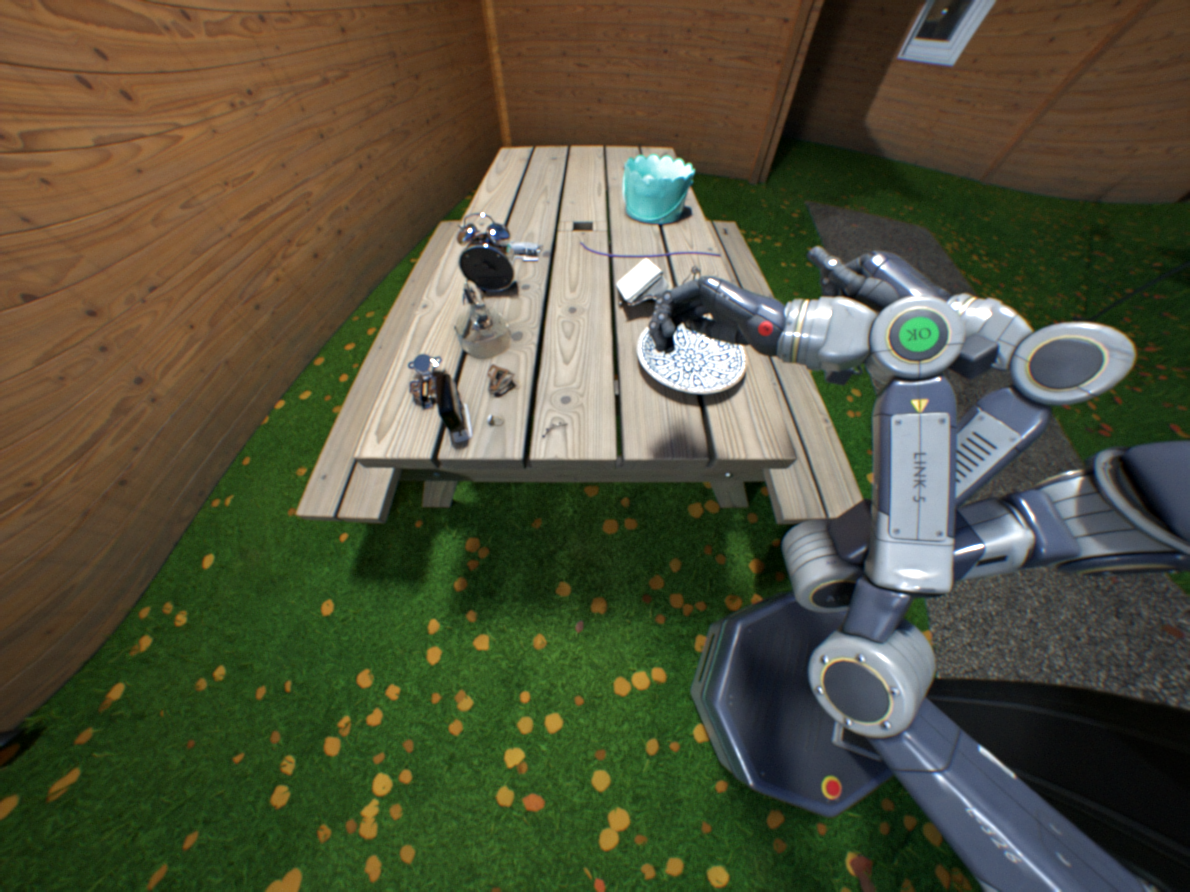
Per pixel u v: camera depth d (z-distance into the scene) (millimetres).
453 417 487
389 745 861
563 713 925
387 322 1151
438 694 941
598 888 684
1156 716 291
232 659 946
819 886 687
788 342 289
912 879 687
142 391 970
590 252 837
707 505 1270
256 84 1070
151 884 680
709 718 797
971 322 256
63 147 744
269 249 1316
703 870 716
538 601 1090
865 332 253
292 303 1492
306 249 1492
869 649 253
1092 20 2616
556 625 1053
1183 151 3096
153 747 804
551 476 940
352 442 888
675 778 837
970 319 257
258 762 804
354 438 895
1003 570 312
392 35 1558
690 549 1183
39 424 769
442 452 528
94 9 769
